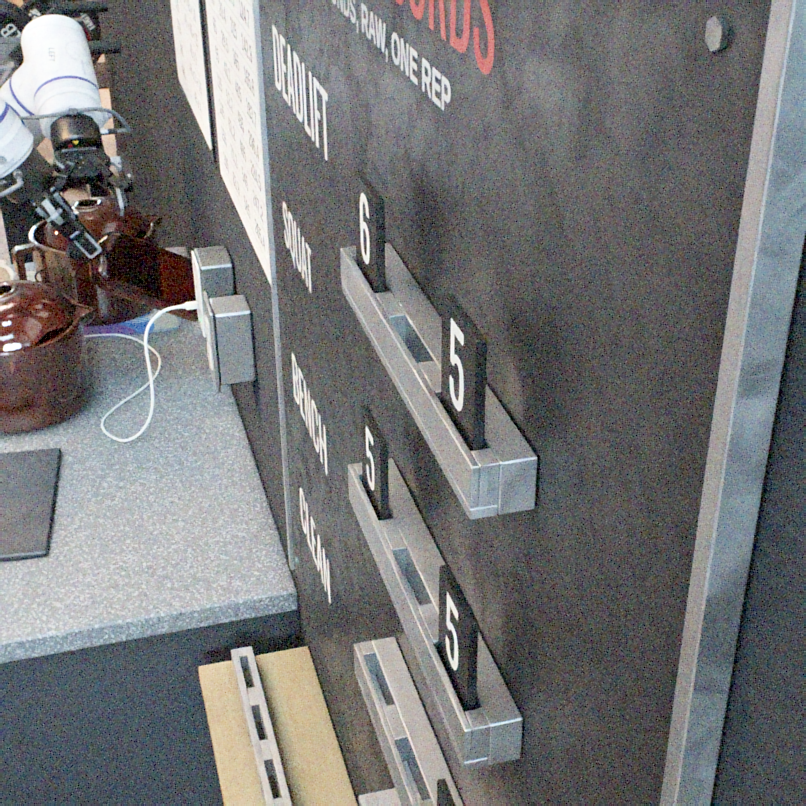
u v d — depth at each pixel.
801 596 0.369
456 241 0.616
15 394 1.777
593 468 0.481
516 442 0.551
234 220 1.601
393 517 0.768
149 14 2.480
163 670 1.514
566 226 0.473
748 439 0.367
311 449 1.167
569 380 0.493
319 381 1.069
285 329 1.220
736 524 0.383
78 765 1.551
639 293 0.418
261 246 1.358
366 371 0.872
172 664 1.514
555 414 0.514
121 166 1.905
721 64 0.346
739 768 0.424
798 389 0.354
